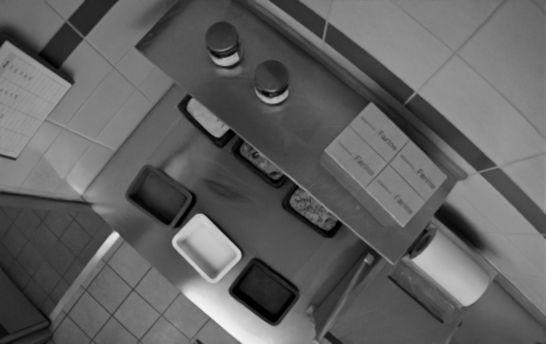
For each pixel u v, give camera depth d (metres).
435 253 1.076
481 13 0.463
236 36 0.894
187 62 0.990
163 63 0.991
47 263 2.361
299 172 0.961
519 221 0.888
